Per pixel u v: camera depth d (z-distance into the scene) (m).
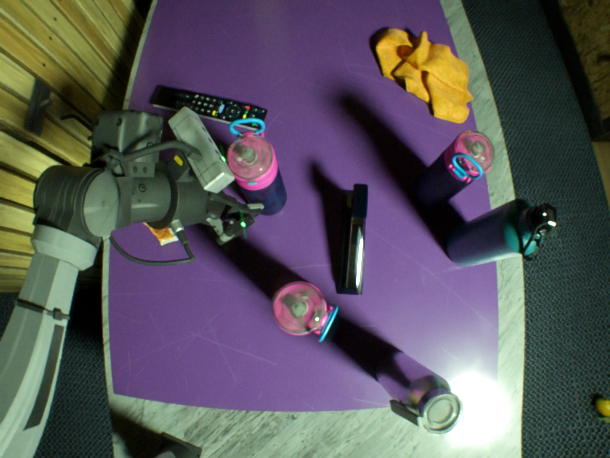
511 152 1.352
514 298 0.534
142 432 0.502
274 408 0.511
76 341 1.230
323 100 0.612
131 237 0.571
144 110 0.621
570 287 1.221
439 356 0.520
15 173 0.542
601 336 1.180
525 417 1.120
